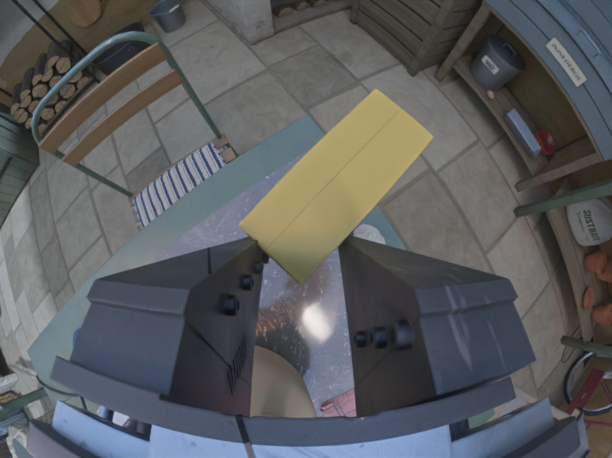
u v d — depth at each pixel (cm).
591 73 37.5
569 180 93.4
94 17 89.4
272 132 118.8
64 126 32.1
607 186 48.5
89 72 110.6
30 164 107.5
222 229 37.5
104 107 122.6
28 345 100.0
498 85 98.0
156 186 65.2
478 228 113.9
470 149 119.4
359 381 7.6
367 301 7.2
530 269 111.3
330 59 125.1
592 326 82.3
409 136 11.0
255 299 10.1
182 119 120.1
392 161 10.9
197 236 37.3
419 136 10.9
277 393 20.2
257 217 11.0
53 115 111.6
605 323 68.9
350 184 10.9
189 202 38.0
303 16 125.8
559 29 38.6
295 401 20.7
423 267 5.6
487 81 99.5
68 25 79.6
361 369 7.4
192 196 38.2
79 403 32.3
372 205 10.8
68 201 114.4
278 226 10.9
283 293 36.4
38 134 28.6
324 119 119.8
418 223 113.9
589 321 82.7
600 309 76.4
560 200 78.1
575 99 51.9
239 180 38.5
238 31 124.9
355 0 109.8
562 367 101.9
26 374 95.7
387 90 122.7
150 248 37.1
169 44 128.3
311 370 35.0
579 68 41.5
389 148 10.9
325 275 36.8
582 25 36.6
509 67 80.6
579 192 65.1
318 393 34.5
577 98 50.6
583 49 34.2
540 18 42.8
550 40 46.0
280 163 38.9
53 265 109.0
